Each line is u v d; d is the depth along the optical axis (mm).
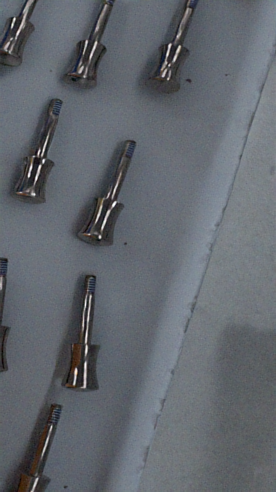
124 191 335
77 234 322
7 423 318
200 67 344
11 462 315
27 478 300
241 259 552
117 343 323
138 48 346
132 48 347
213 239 330
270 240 554
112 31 348
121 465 314
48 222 333
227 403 534
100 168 337
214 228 331
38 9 351
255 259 552
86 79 329
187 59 345
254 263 552
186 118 340
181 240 330
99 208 320
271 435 530
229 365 539
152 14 349
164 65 330
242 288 548
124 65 345
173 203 333
